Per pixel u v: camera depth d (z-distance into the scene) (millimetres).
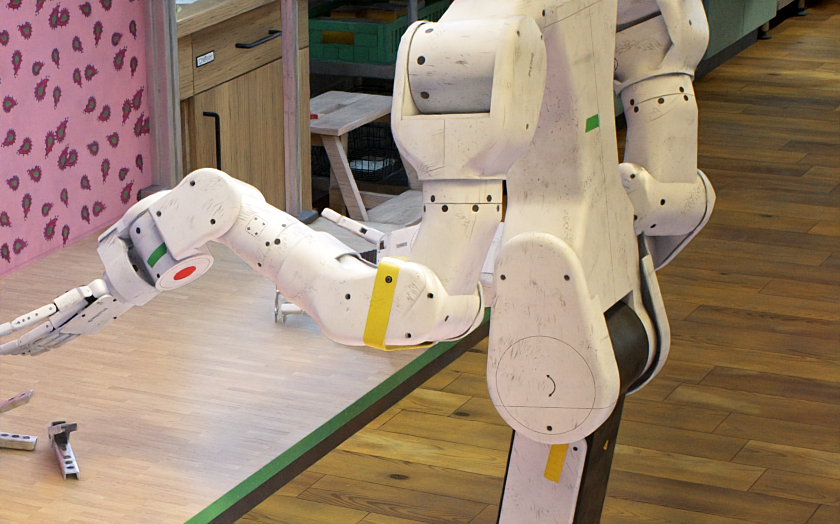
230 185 2576
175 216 2607
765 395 5086
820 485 4602
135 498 2676
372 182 6134
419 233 2460
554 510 2792
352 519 4575
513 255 2641
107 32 3661
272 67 5365
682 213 2770
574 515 2789
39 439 2872
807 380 5159
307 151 5589
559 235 2628
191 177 2599
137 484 2716
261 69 5320
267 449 2797
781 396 5075
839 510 4482
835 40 8417
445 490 4686
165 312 3319
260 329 3224
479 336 3279
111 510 2647
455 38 2428
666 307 5689
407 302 2444
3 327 2667
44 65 3525
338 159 5648
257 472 2737
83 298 2679
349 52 6071
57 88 3566
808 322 5525
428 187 2447
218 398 2973
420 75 2447
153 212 2621
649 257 2768
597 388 2642
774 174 6770
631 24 2771
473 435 4961
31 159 3538
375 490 4707
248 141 5324
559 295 2627
